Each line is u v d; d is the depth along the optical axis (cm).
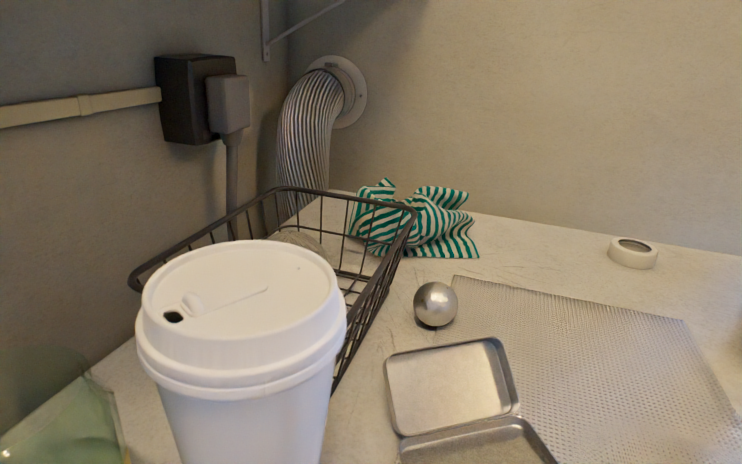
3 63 42.2
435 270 53.0
